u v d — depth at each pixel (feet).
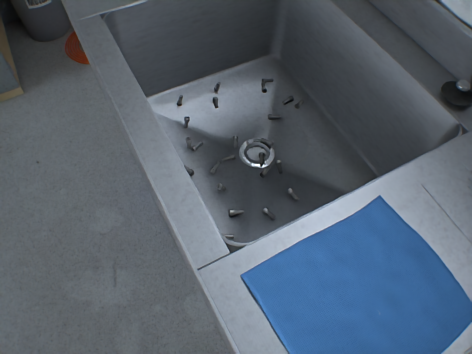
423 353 1.238
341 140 2.670
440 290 1.352
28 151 5.095
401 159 2.270
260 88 2.905
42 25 5.974
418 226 1.494
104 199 4.754
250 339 1.256
